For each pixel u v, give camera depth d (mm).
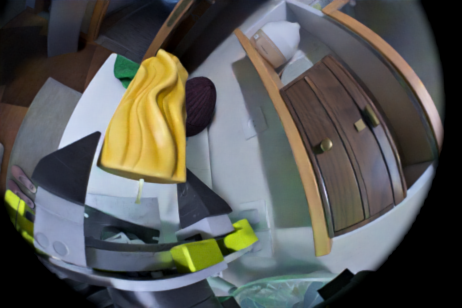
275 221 234
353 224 53
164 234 225
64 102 663
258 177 330
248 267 191
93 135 68
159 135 80
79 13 605
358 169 82
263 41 321
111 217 167
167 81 108
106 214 164
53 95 594
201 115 402
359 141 92
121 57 422
